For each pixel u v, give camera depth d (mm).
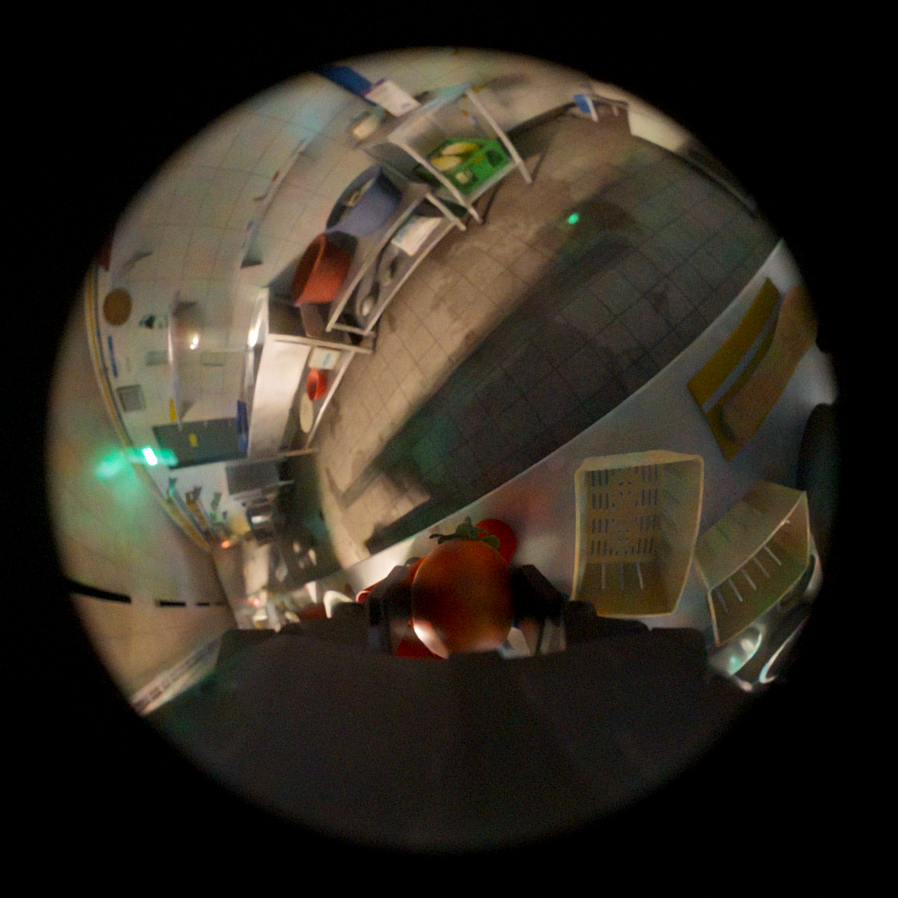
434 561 100
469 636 70
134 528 701
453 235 1092
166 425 1221
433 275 1233
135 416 738
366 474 1981
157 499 1506
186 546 2373
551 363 936
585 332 812
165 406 1041
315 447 2482
